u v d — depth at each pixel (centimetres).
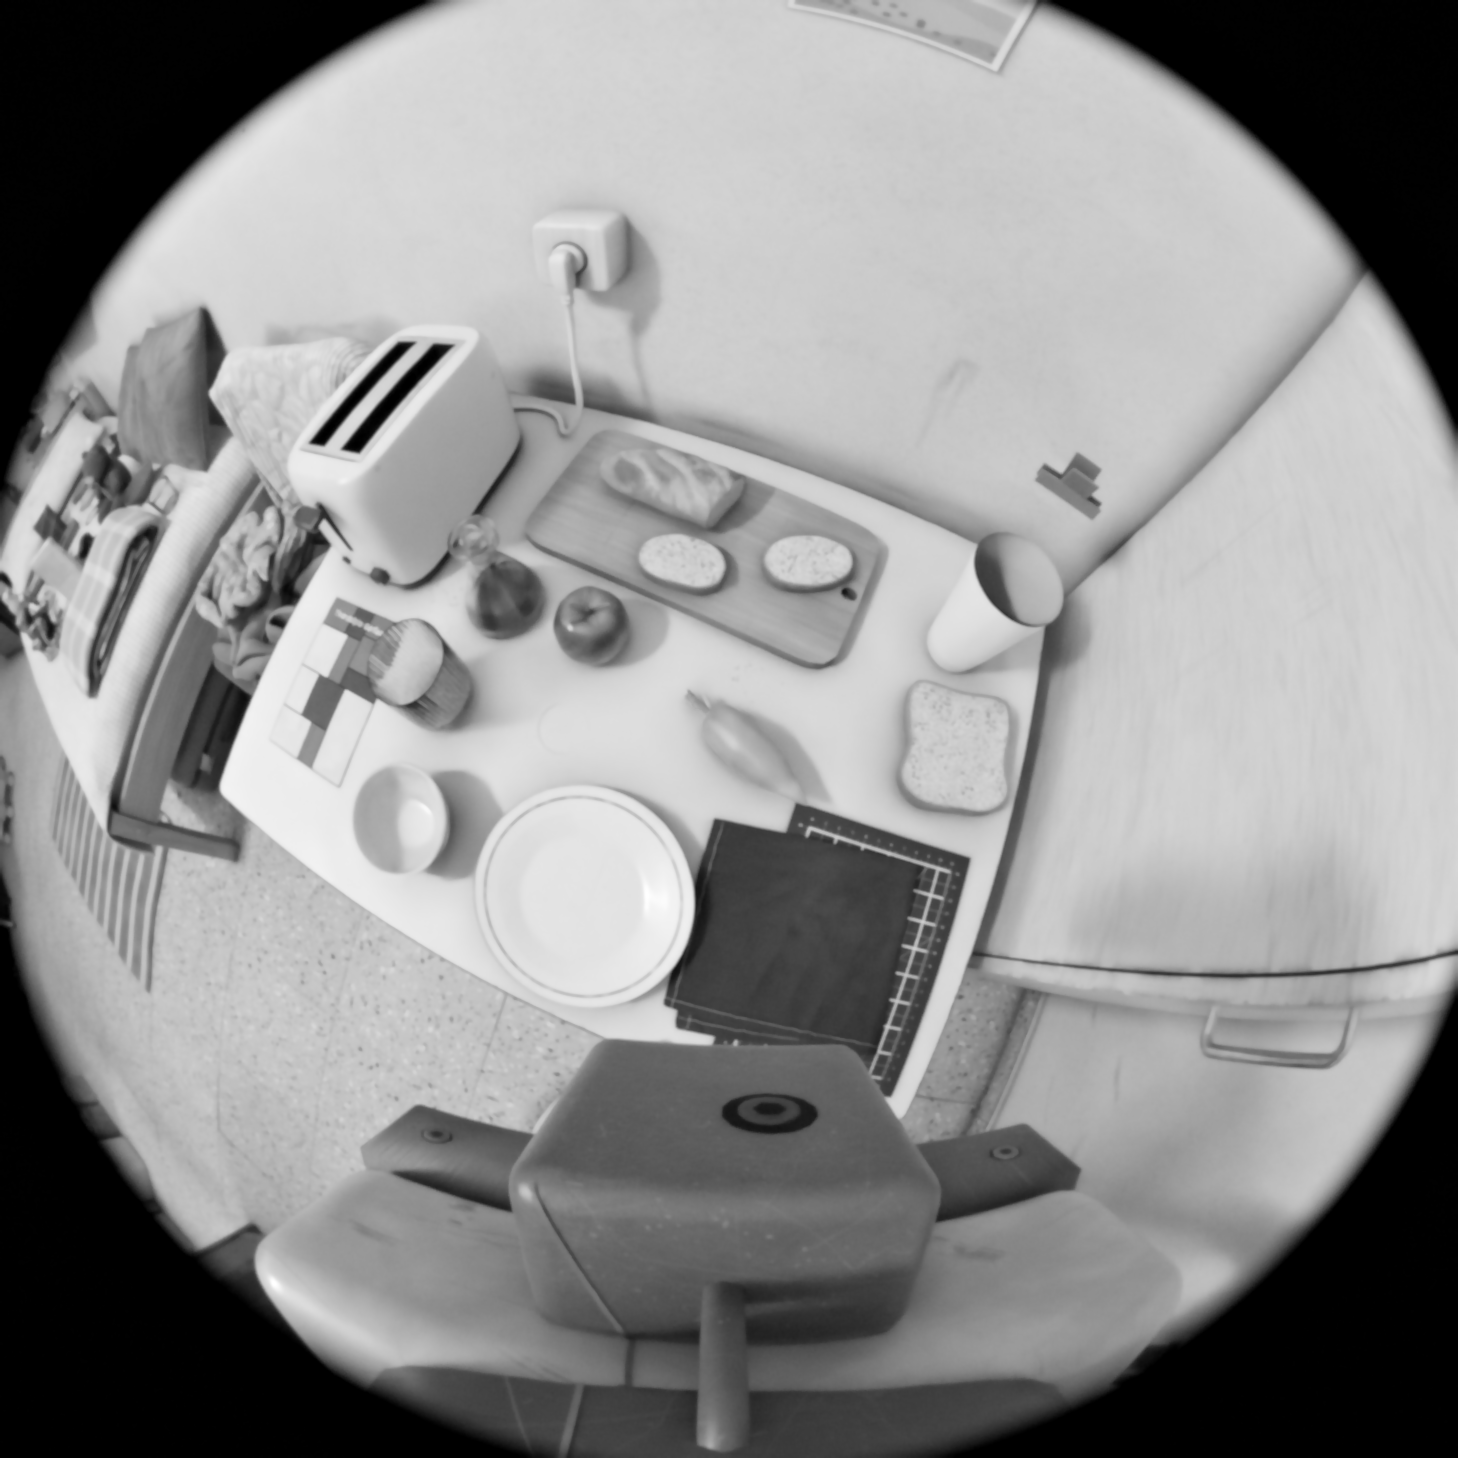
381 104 19.7
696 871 49.5
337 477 37.9
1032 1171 5.0
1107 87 10.6
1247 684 27.8
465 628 53.9
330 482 38.0
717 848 49.7
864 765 53.4
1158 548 43.6
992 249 30.5
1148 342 30.4
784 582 54.6
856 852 49.9
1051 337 35.6
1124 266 25.4
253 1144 80.2
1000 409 45.7
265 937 103.2
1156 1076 62.8
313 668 51.1
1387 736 13.5
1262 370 24.5
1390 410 10.6
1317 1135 21.7
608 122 26.9
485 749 50.8
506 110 24.7
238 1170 73.8
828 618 55.5
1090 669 52.7
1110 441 42.1
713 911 48.1
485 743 50.9
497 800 49.6
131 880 96.6
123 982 84.0
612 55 19.3
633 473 54.0
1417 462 9.2
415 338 43.4
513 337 56.3
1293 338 19.3
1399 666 13.0
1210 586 34.2
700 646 55.3
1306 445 21.3
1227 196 12.8
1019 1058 104.6
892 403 50.9
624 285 46.1
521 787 50.1
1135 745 40.7
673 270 43.1
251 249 36.9
